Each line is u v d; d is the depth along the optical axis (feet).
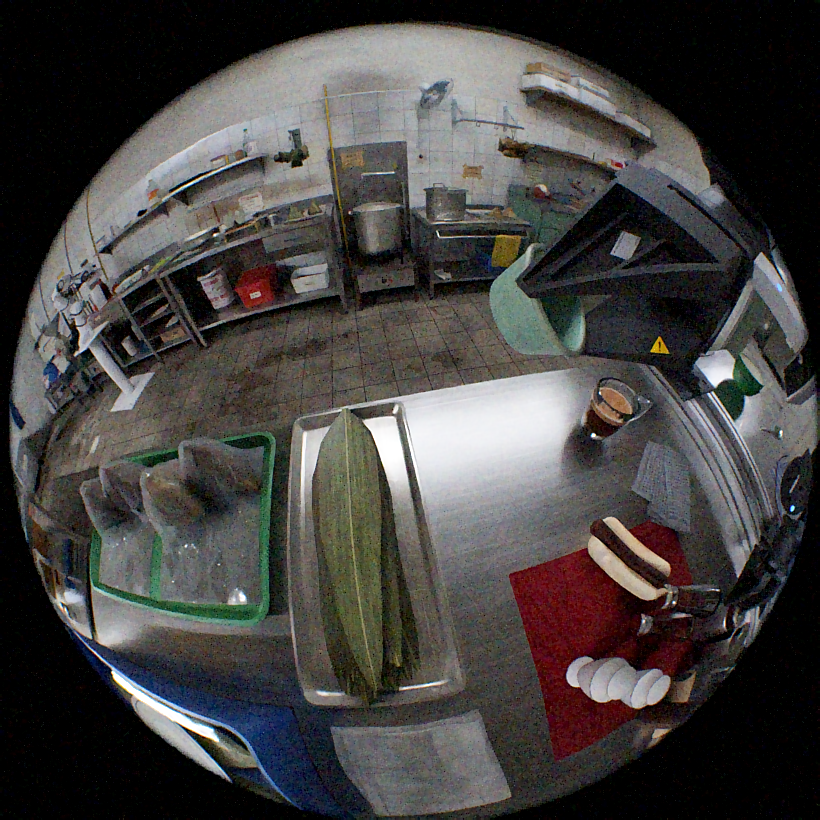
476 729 0.579
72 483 3.853
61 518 3.109
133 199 3.291
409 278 6.599
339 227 6.609
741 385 1.461
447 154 5.352
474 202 6.644
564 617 0.853
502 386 1.597
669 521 0.958
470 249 7.940
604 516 1.092
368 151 4.992
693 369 1.439
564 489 1.192
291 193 5.459
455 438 1.390
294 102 3.261
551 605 0.891
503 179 6.071
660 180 0.184
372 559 0.929
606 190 0.250
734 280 0.196
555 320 0.566
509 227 5.758
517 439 1.372
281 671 0.752
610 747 0.354
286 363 5.894
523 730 0.575
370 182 5.732
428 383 5.319
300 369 5.738
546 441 1.356
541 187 5.965
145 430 4.897
